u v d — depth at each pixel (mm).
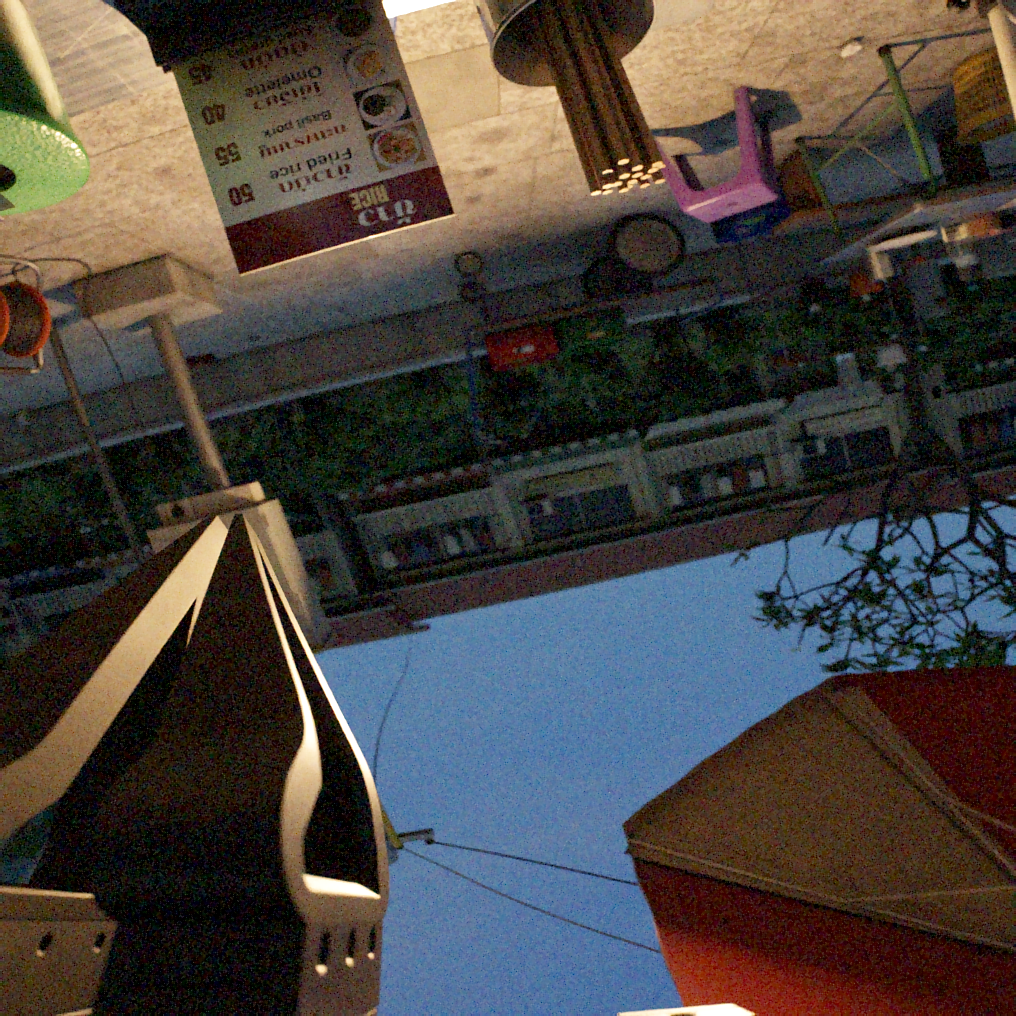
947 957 1112
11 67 279
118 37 348
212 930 51
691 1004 1013
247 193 364
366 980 67
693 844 1486
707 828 1535
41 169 322
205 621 84
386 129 349
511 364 3036
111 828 51
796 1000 1019
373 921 74
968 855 1346
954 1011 986
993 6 717
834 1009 999
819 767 1678
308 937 51
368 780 93
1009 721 1636
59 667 77
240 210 367
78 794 88
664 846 1498
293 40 341
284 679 74
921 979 1059
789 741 1794
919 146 1367
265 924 51
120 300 1746
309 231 366
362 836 85
